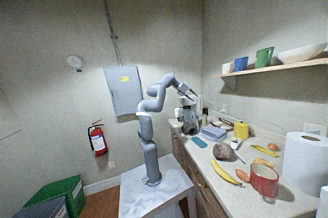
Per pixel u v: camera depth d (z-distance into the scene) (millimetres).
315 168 451
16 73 1127
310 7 584
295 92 662
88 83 1255
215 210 608
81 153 1413
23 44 1093
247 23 861
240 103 1001
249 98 915
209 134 887
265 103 811
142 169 894
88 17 1138
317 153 436
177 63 1417
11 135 1139
